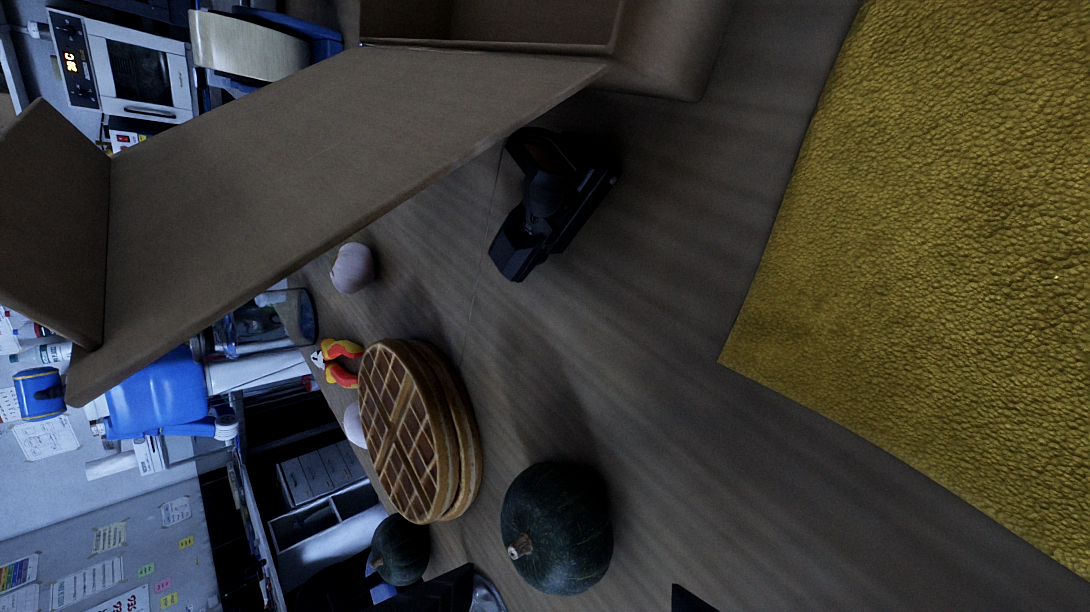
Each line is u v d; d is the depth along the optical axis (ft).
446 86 0.471
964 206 0.380
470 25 0.865
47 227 0.306
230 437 6.190
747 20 0.493
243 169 0.437
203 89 5.642
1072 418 0.350
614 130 0.650
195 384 5.401
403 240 1.254
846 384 0.465
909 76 0.394
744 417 0.559
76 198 0.394
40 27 4.977
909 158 0.403
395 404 1.151
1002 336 0.374
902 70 0.397
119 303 0.292
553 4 0.695
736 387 0.562
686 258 0.590
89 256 0.329
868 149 0.424
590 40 0.650
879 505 0.461
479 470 1.074
